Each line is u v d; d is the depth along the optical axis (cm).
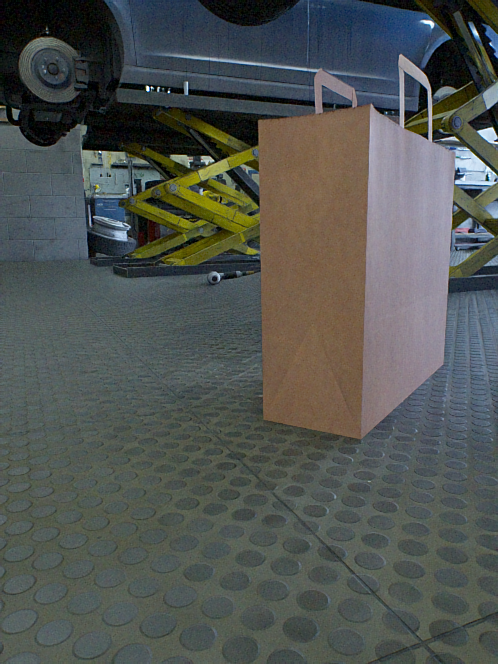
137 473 56.8
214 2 207.1
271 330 69.9
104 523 47.0
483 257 227.9
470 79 437.0
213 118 382.7
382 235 66.8
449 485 53.2
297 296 67.3
